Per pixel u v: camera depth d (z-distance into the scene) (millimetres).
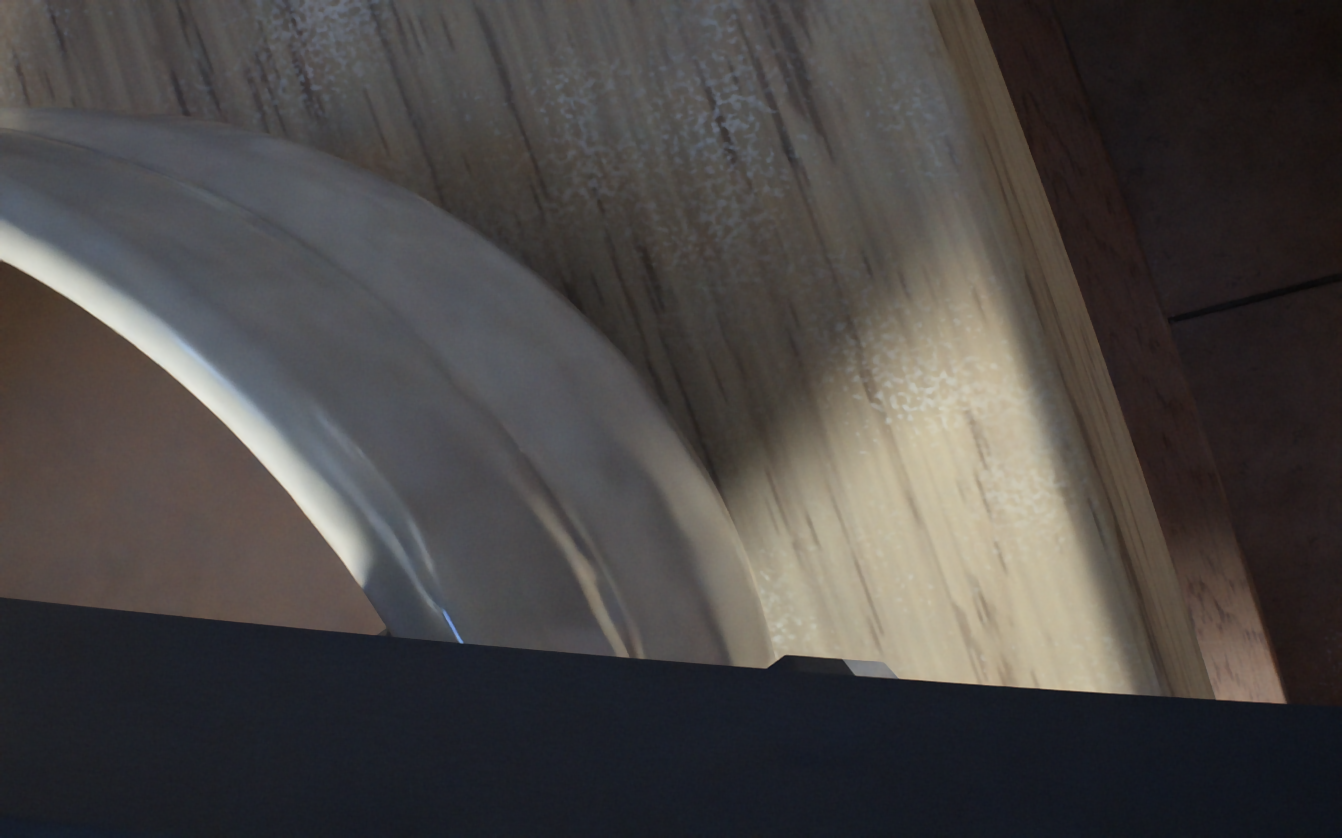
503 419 123
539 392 127
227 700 57
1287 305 970
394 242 131
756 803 52
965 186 176
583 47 183
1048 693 67
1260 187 962
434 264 131
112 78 200
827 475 185
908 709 64
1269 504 995
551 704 60
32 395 185
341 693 59
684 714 61
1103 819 53
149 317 101
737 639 136
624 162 184
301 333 107
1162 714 66
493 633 101
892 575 185
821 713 62
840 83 176
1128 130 976
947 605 184
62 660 59
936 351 179
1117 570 181
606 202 186
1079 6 970
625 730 58
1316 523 989
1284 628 1006
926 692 66
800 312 182
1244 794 57
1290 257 965
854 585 187
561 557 114
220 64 196
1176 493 810
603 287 188
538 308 138
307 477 99
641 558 127
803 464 186
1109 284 800
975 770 57
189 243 108
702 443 188
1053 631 182
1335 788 58
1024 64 791
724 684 65
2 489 191
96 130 132
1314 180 952
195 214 114
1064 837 52
